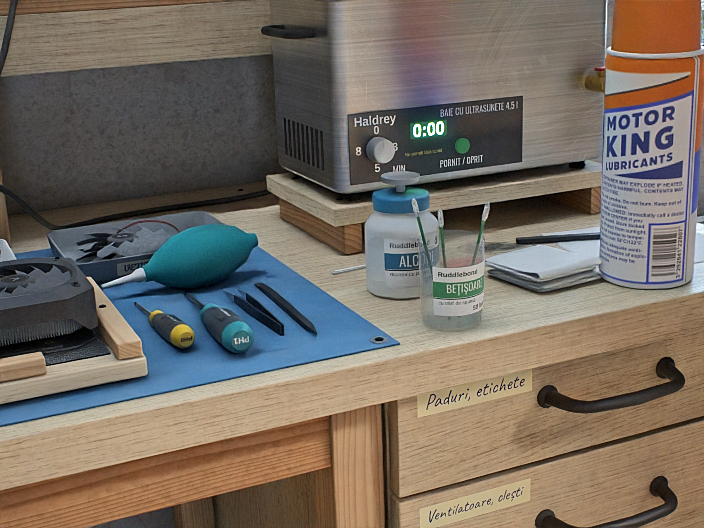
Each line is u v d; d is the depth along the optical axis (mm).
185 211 1261
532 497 932
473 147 1091
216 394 742
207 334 851
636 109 878
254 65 1364
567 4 1098
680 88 866
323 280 983
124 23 1112
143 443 727
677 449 994
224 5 1153
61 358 761
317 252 1073
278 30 1048
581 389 925
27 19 1071
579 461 945
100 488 776
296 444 837
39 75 1255
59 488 763
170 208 1264
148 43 1128
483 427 889
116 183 1327
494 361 836
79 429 705
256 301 898
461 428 880
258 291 952
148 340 843
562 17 1099
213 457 809
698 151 900
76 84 1276
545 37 1097
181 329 810
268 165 1407
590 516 968
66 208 1299
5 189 1073
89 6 1093
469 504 903
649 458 981
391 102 1041
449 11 1042
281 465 836
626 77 876
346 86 1016
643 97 872
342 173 1041
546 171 1165
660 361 954
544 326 849
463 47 1059
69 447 705
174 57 1144
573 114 1136
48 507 763
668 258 912
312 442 843
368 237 921
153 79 1314
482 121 1088
